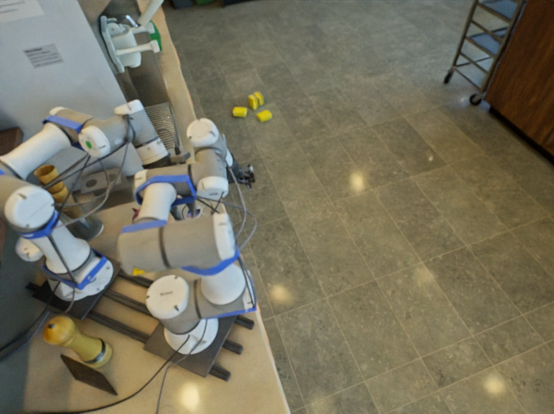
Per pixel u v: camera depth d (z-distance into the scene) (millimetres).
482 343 1731
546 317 1793
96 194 1209
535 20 2169
